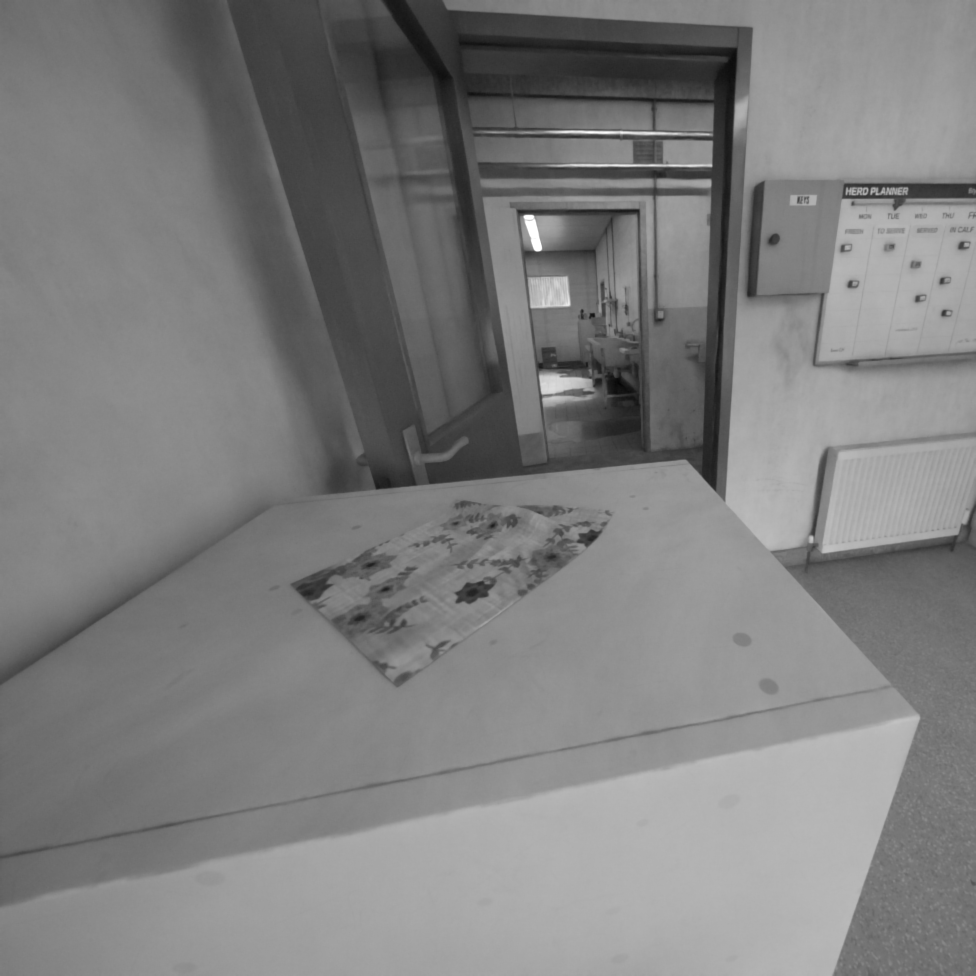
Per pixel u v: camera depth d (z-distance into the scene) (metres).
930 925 0.850
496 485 0.594
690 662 0.278
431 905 0.224
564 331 10.966
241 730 0.245
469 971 0.256
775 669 0.270
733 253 1.476
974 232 1.581
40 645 0.322
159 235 0.454
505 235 2.955
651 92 2.808
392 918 0.222
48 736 0.246
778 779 0.234
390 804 0.203
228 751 0.233
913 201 1.489
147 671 0.291
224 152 0.559
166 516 0.431
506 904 0.235
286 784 0.214
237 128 0.588
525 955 0.260
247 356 0.564
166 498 0.433
